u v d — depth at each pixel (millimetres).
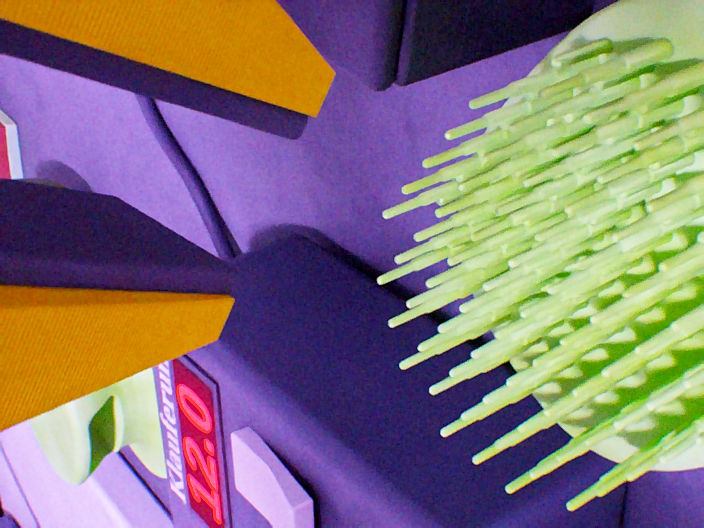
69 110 498
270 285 328
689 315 154
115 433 438
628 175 168
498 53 217
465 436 269
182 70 58
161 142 419
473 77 276
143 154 450
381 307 317
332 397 282
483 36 210
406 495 252
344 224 347
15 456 708
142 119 439
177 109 412
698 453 196
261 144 371
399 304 318
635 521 285
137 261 66
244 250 408
